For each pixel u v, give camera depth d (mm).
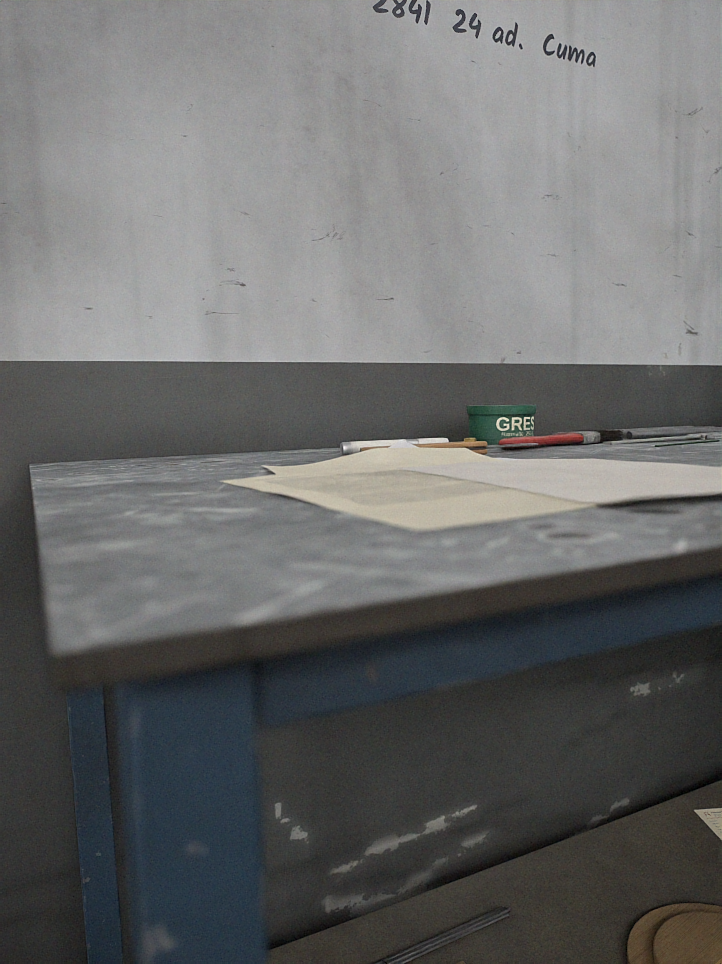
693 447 810
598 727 1277
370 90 969
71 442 842
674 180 1236
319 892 1050
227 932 225
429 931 964
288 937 1034
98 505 426
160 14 841
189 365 895
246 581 228
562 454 750
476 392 1092
